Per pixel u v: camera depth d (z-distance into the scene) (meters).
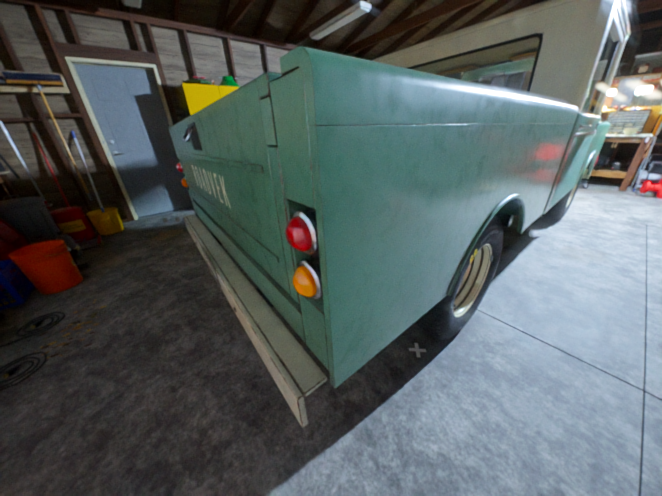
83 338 1.385
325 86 0.290
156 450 0.861
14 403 1.033
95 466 0.820
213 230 1.309
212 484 0.770
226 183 0.753
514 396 0.987
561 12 1.240
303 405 0.515
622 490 0.706
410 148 0.436
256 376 1.125
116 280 1.973
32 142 2.730
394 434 0.883
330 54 0.292
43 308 1.660
